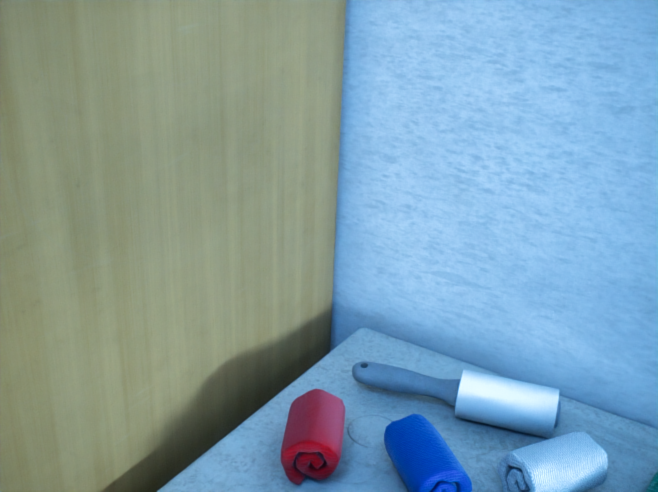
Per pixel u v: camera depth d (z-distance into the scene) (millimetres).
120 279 655
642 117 730
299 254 901
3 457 595
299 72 805
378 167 913
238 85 724
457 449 766
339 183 952
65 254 596
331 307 1007
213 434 842
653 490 687
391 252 944
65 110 561
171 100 652
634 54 716
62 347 618
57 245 587
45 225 572
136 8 593
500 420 779
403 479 688
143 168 644
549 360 873
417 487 656
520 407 769
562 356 862
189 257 727
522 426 774
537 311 861
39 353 599
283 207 845
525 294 862
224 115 718
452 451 763
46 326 598
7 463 600
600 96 745
